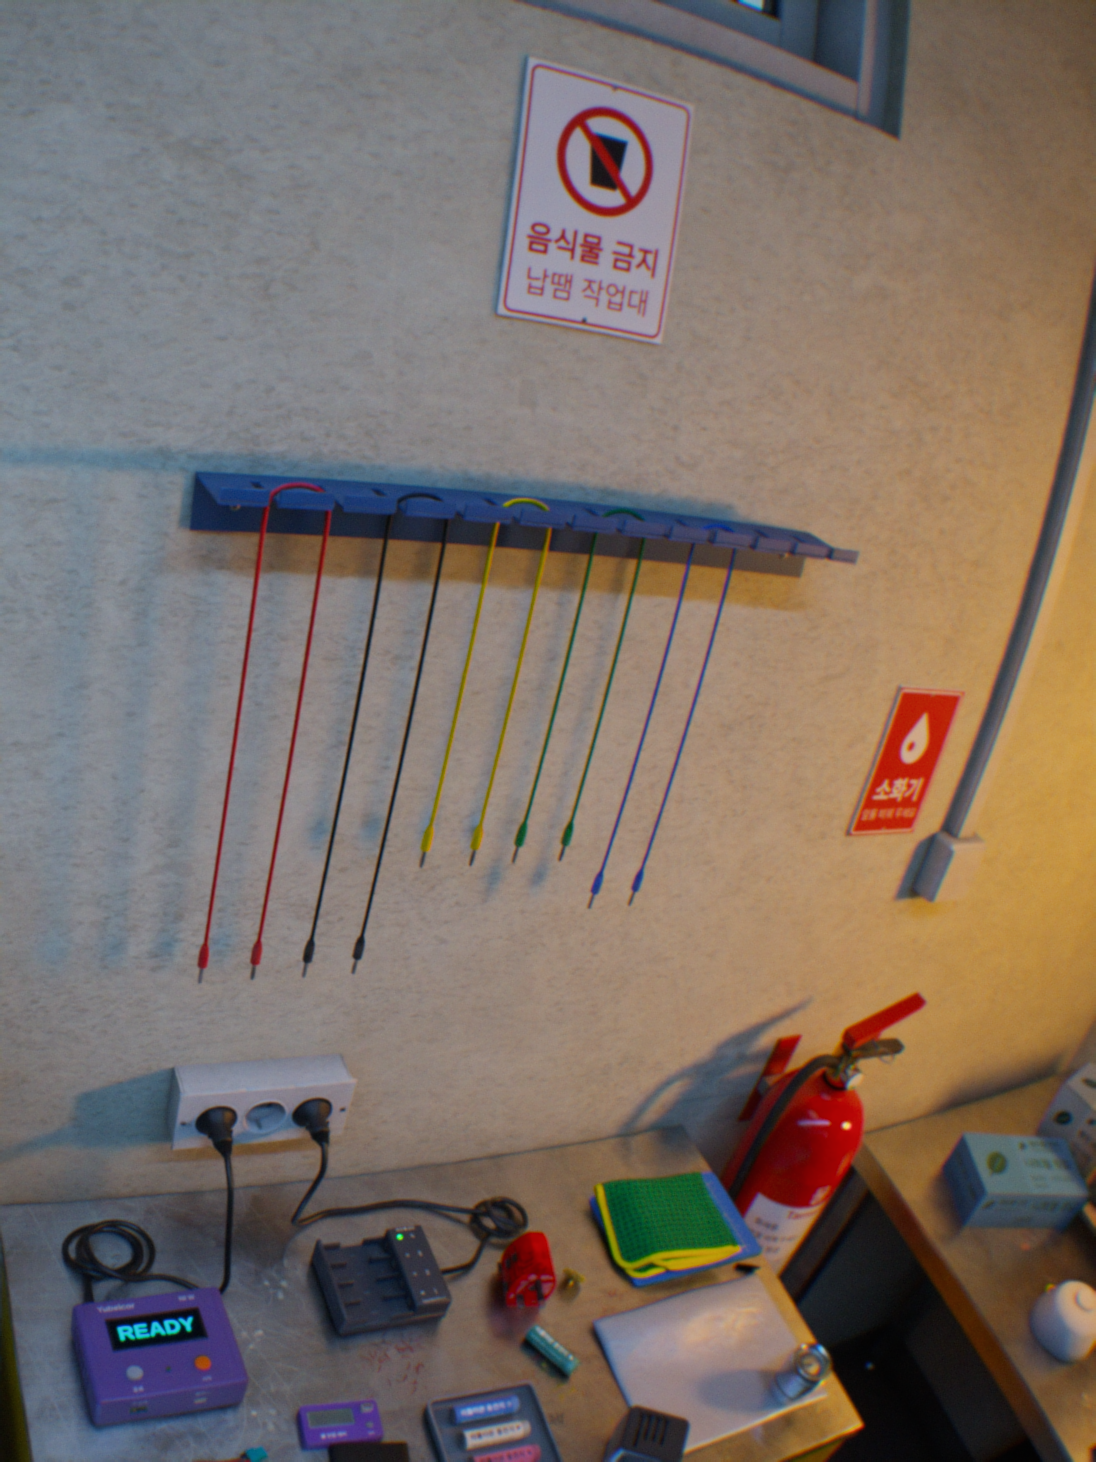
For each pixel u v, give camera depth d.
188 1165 1.186
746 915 1.149
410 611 0.904
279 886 1.019
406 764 0.976
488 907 1.073
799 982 1.228
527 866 1.056
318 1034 1.119
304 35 0.667
